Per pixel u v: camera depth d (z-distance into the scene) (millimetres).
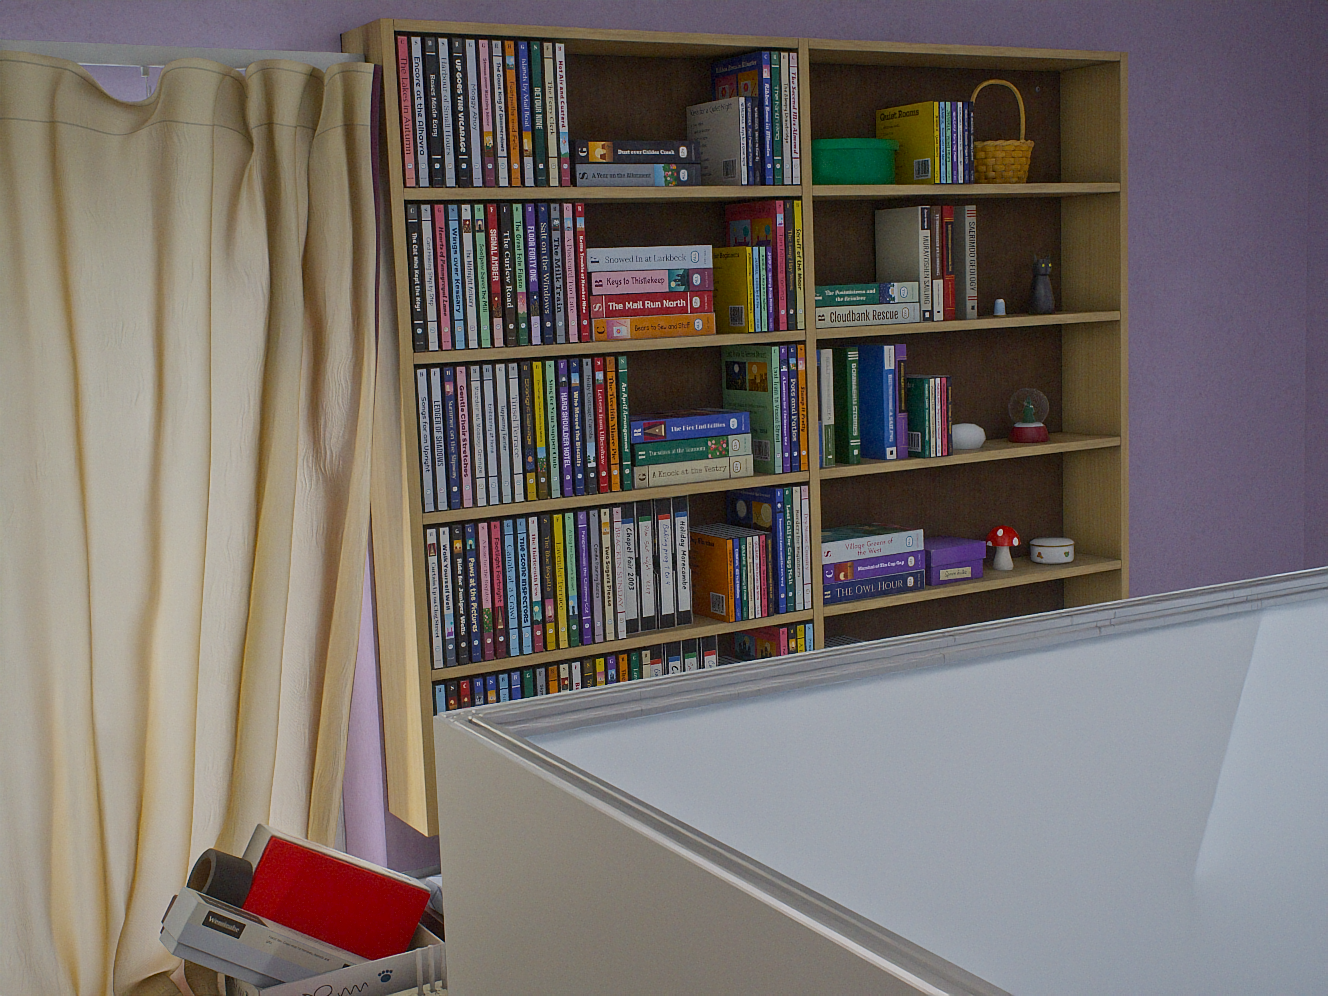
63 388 1994
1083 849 1375
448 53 2207
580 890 914
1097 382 2902
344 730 2209
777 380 2500
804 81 2477
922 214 2635
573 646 2368
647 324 2392
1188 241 3110
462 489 2261
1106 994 1402
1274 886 1488
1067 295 2943
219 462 2186
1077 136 2887
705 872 789
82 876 2049
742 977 768
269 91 2090
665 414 2494
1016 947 1350
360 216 2152
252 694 2135
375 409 2290
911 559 2677
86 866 2052
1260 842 1474
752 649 2612
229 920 2008
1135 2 2989
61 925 2070
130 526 2113
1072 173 2905
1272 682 1463
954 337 2843
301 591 2248
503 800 997
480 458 2267
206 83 2038
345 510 2200
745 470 2501
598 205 2480
